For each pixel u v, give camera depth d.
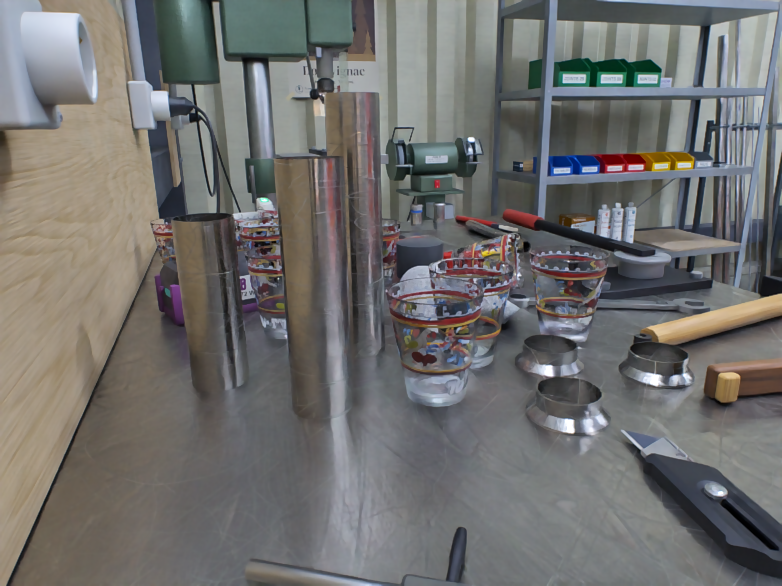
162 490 0.361
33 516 0.329
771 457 0.384
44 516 0.338
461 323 0.432
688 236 3.009
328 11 1.485
